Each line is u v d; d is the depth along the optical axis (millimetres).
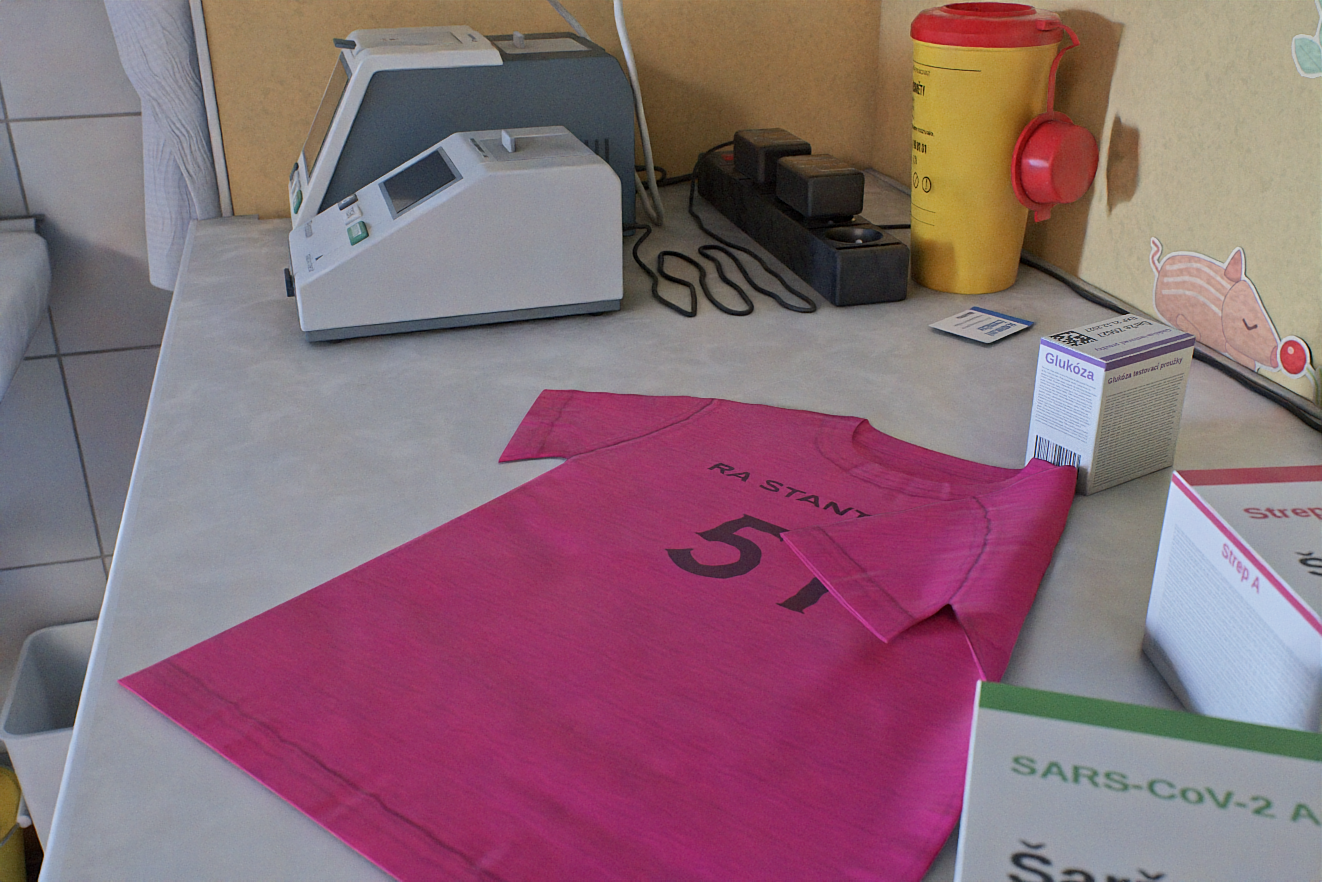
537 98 953
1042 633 515
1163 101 813
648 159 1011
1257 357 755
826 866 395
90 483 1453
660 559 566
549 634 512
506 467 656
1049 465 633
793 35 1177
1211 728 334
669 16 1140
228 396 744
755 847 403
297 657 499
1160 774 318
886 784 429
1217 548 440
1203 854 293
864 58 1203
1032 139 827
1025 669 492
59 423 1416
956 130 851
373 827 412
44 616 1503
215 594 547
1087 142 829
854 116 1224
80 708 476
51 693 1491
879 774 434
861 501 614
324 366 786
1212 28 762
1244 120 745
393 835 409
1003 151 853
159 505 621
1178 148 804
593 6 1120
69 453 1433
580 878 391
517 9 1104
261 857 404
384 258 802
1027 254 977
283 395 745
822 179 910
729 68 1174
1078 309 871
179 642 514
